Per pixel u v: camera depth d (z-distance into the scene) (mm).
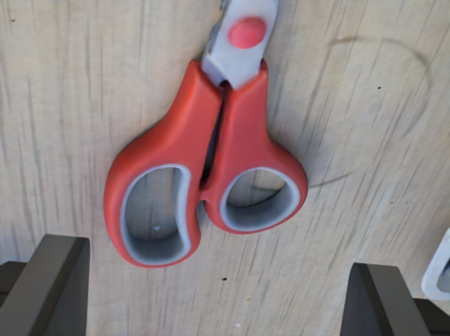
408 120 292
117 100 239
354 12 238
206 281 347
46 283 107
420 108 288
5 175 252
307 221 330
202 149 252
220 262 337
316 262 363
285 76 252
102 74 228
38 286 106
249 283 361
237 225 296
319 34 241
